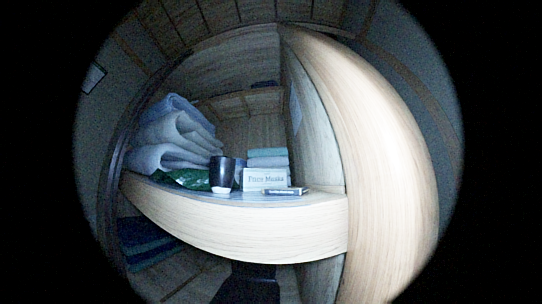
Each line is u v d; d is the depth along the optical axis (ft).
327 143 0.660
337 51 0.303
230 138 3.718
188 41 2.138
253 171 1.144
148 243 0.743
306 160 1.222
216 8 1.264
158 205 0.389
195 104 2.918
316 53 0.428
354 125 0.294
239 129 3.822
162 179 0.700
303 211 0.346
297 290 0.765
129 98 1.307
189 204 0.391
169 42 1.761
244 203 0.440
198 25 1.668
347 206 0.322
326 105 0.488
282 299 0.592
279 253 0.284
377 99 0.183
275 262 0.267
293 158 2.209
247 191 1.034
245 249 0.301
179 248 1.456
